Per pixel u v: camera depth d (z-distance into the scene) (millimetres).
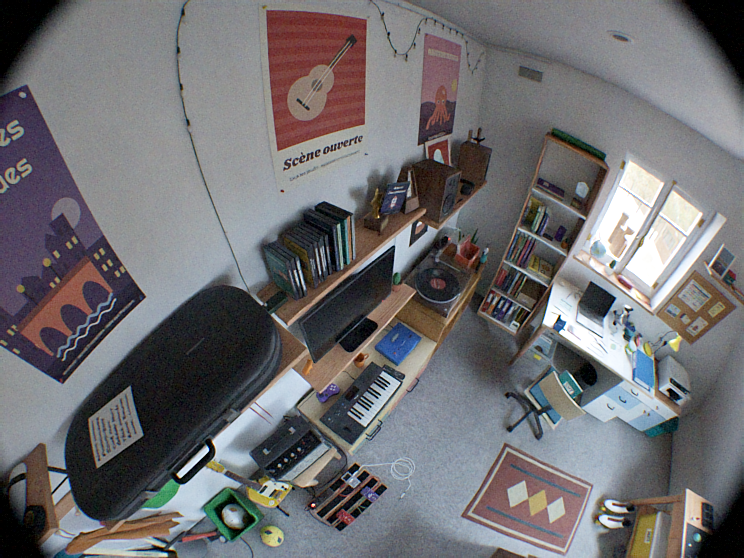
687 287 945
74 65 118
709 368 875
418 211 1156
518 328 2294
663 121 629
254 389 519
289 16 372
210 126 439
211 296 622
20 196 136
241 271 751
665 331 1238
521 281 2127
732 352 654
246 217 673
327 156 794
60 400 283
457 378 2114
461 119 1429
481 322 2502
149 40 196
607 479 1198
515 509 1259
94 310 361
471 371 2152
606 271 1576
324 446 1212
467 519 1274
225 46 329
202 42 283
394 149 1063
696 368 1001
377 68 707
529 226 1734
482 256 1940
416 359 1712
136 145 315
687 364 1086
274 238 803
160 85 280
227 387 465
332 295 1007
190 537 789
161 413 394
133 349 497
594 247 1553
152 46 210
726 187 458
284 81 509
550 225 1736
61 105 137
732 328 642
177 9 190
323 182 849
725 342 711
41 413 226
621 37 244
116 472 265
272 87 496
